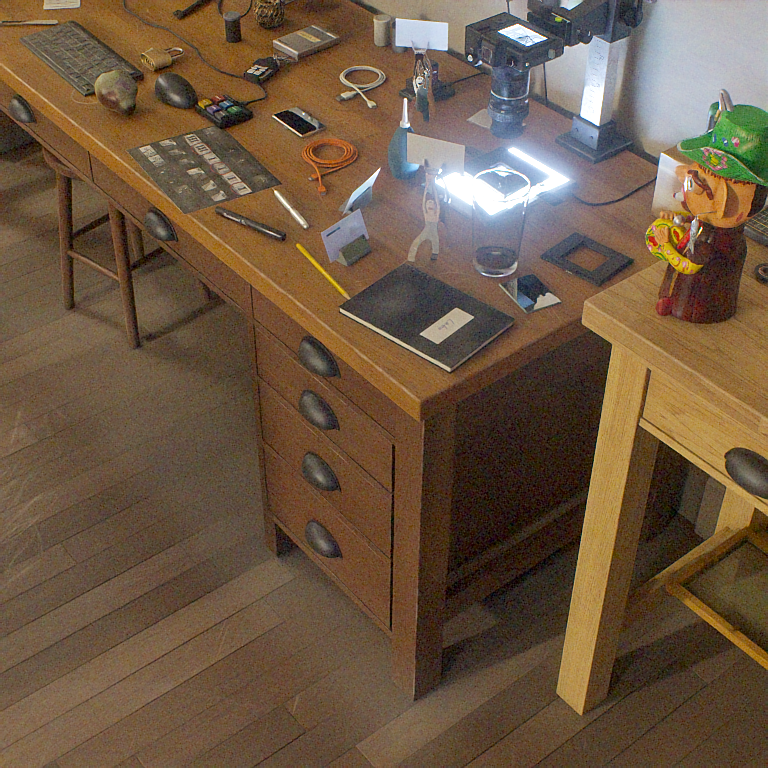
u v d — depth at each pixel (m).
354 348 1.755
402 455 1.843
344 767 2.085
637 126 2.186
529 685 2.212
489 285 1.870
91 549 2.451
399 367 1.723
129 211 2.313
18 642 2.277
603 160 2.150
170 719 2.154
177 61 2.427
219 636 2.290
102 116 2.258
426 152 1.821
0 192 3.446
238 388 2.821
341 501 2.096
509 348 1.756
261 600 2.355
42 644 2.274
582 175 2.112
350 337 1.773
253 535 2.481
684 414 1.641
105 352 2.916
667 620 2.324
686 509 2.511
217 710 2.169
